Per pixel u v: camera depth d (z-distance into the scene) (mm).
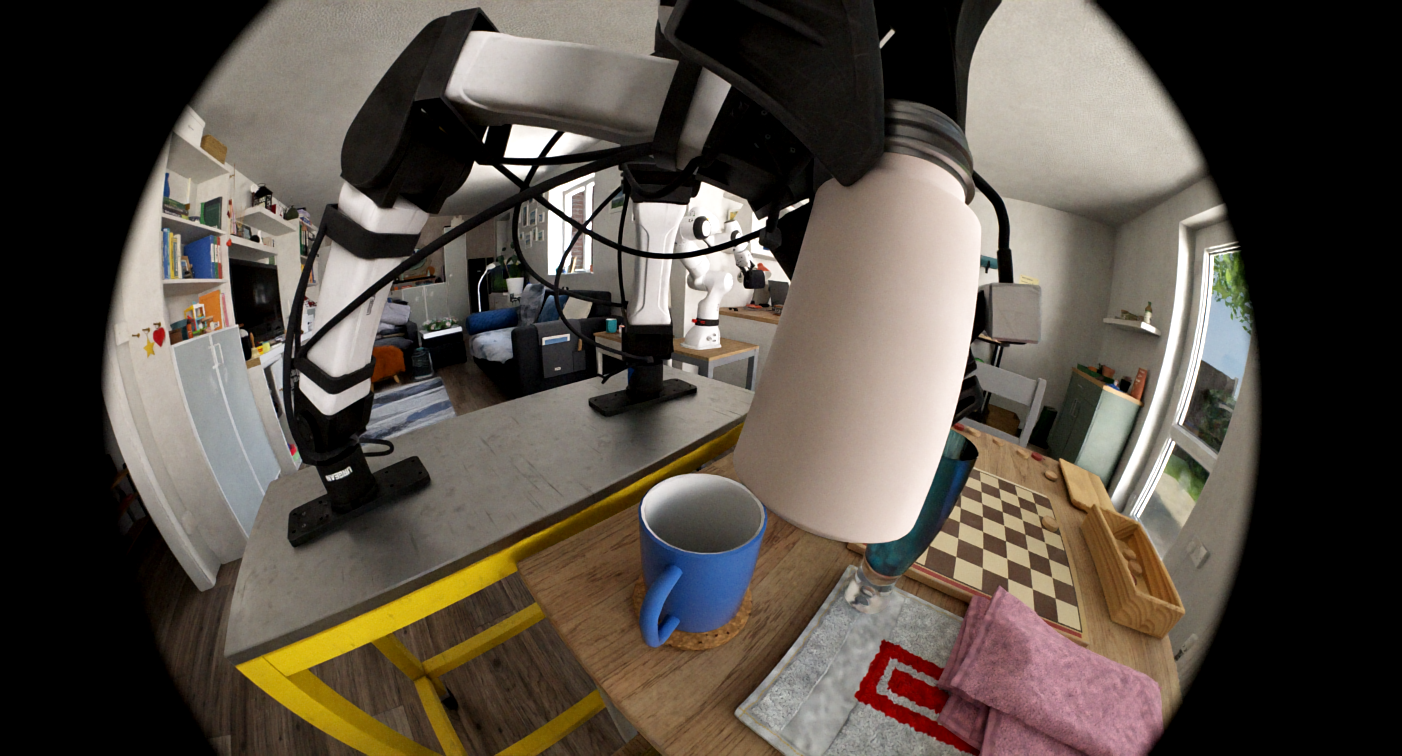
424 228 4081
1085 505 258
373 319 194
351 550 200
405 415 2119
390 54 562
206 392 463
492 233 5004
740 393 634
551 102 126
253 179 701
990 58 480
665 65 118
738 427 545
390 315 3013
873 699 143
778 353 75
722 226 2188
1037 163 1017
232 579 434
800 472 66
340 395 194
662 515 237
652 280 424
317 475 283
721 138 128
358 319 177
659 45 159
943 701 125
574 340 2323
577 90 123
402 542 229
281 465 1119
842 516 61
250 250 823
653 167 295
